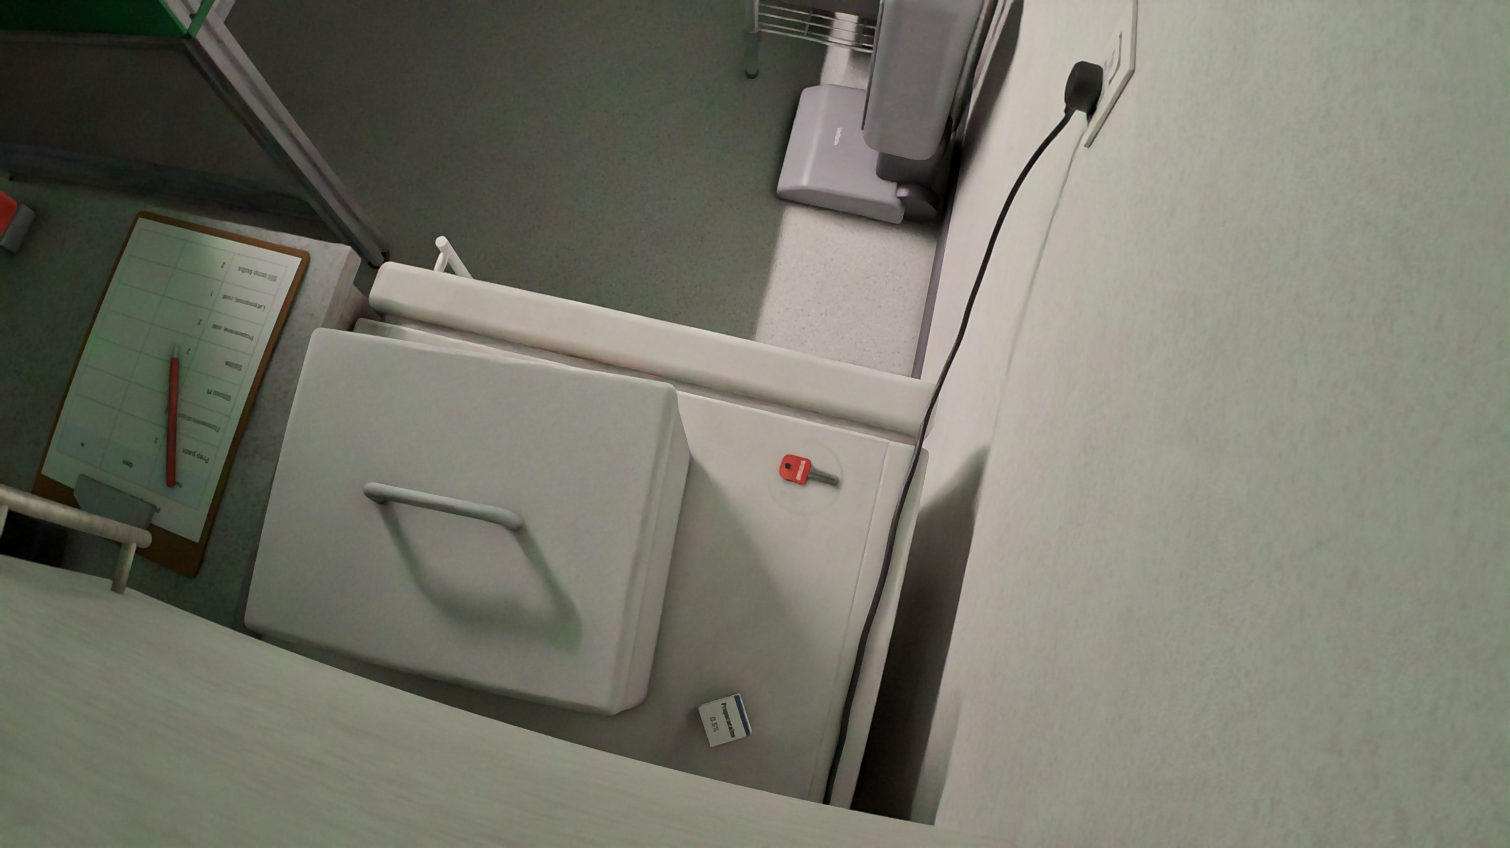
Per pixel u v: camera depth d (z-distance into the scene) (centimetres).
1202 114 47.6
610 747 80.9
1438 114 24.2
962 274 140.8
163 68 197.9
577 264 183.7
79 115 195.4
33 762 14.3
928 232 185.4
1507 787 15.9
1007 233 107.2
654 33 197.3
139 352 84.4
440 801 25.0
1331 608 26.2
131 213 88.8
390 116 192.7
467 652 63.7
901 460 87.4
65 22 103.3
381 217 186.6
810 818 40.7
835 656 83.0
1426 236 24.5
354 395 68.2
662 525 73.3
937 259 180.7
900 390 89.5
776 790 80.0
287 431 67.7
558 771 36.8
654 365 90.2
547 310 91.4
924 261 183.9
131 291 86.1
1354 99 30.2
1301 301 32.8
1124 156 62.6
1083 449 59.1
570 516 66.1
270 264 86.6
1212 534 36.9
